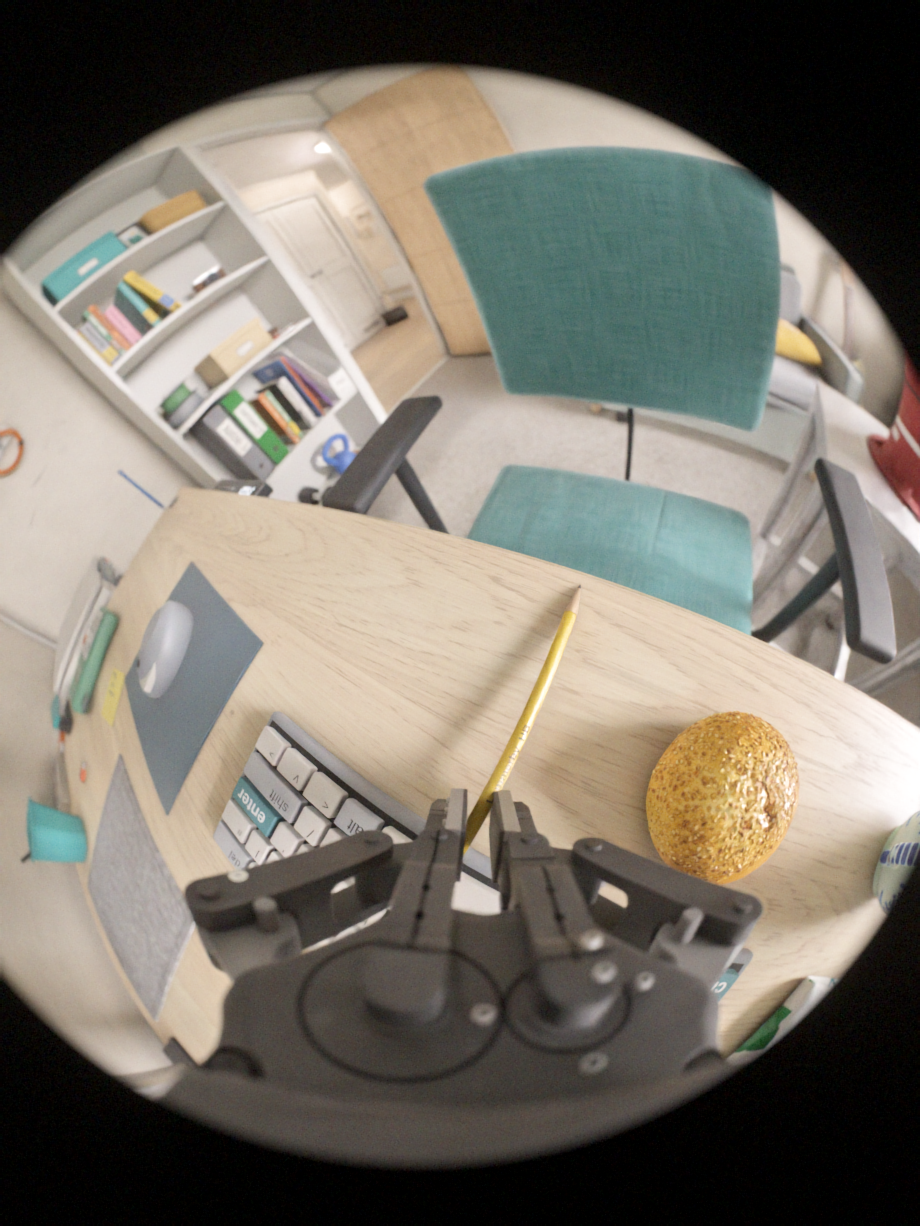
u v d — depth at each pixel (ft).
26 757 1.103
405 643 0.629
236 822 0.519
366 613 0.696
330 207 5.393
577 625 0.516
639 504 1.393
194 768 0.711
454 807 0.351
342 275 7.605
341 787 0.504
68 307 0.874
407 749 0.538
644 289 0.644
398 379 6.661
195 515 1.435
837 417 0.577
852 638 0.358
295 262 6.209
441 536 0.707
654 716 0.408
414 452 4.954
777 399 1.708
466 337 5.625
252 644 0.788
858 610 0.348
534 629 0.544
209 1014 0.338
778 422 1.889
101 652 1.302
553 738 0.458
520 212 0.564
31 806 0.635
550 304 0.919
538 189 0.438
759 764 0.230
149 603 1.261
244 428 3.048
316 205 5.054
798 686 0.302
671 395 0.992
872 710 0.187
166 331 2.001
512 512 1.665
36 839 0.553
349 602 0.728
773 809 0.197
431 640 0.610
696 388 0.883
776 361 1.479
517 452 4.120
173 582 1.209
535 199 0.486
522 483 1.729
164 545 1.491
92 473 2.393
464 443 4.604
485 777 0.472
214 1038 0.282
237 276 1.979
